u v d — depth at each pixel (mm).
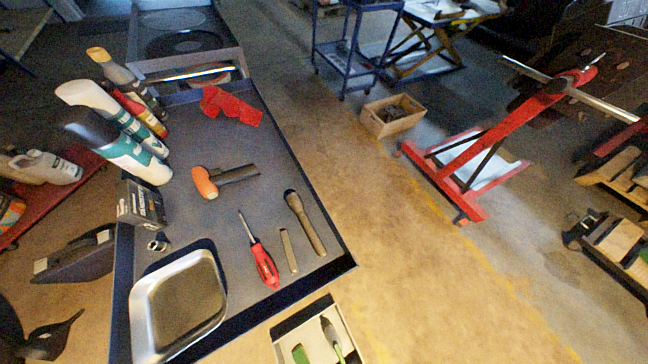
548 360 904
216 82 1190
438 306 1006
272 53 2546
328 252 371
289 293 329
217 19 998
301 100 1980
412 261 1128
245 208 414
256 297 323
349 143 1659
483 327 964
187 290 312
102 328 889
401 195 1384
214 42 837
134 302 285
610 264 1065
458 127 1858
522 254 1184
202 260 338
